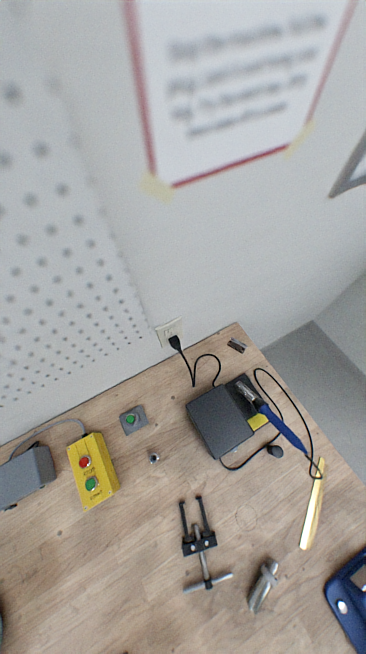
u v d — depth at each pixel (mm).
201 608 425
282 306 860
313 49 190
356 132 297
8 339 255
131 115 166
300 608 423
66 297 247
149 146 188
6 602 434
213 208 280
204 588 437
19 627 419
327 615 418
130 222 237
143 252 281
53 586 443
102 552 464
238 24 154
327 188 369
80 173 160
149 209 236
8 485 461
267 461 533
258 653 399
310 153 287
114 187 201
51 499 507
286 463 530
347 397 1462
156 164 202
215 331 692
